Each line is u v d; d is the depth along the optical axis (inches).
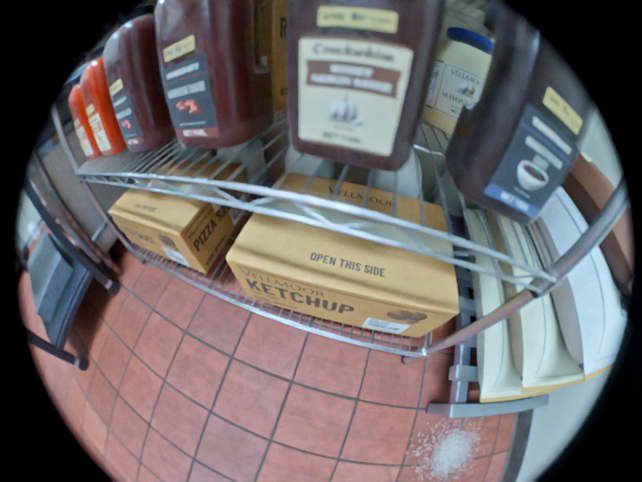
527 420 12.60
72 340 16.29
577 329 5.05
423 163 26.34
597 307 3.83
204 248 20.89
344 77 5.06
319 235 16.91
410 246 7.29
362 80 4.99
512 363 11.22
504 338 12.83
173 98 6.42
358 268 15.22
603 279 3.81
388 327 18.17
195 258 19.68
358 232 7.54
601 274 4.03
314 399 20.25
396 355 23.73
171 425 15.15
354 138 6.80
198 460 13.09
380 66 4.43
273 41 8.17
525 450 8.87
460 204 29.05
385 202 20.03
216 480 11.72
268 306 27.03
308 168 24.02
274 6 5.90
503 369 11.42
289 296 17.58
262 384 20.87
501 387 11.02
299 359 23.21
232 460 14.18
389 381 21.69
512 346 11.18
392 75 4.57
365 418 18.91
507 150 4.77
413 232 17.77
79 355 15.42
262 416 18.44
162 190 8.93
